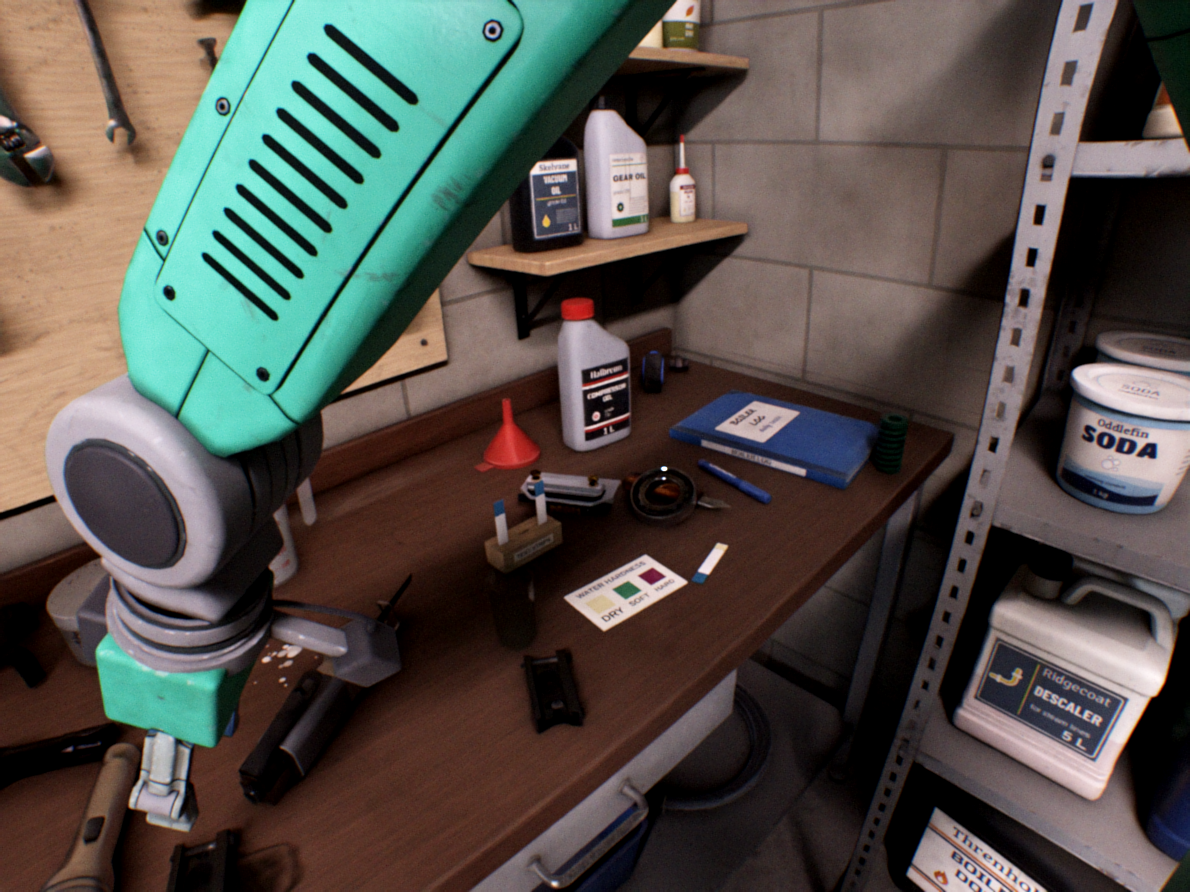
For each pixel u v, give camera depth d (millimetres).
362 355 164
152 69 636
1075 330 844
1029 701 728
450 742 534
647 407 1170
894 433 873
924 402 1070
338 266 142
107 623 231
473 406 1101
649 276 1337
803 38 995
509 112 122
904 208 981
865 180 1013
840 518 810
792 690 1416
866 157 997
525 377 1173
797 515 824
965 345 983
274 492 210
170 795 265
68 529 726
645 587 712
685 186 1177
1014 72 795
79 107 603
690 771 1245
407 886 415
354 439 974
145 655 223
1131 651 633
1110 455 580
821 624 1408
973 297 947
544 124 136
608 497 839
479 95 121
